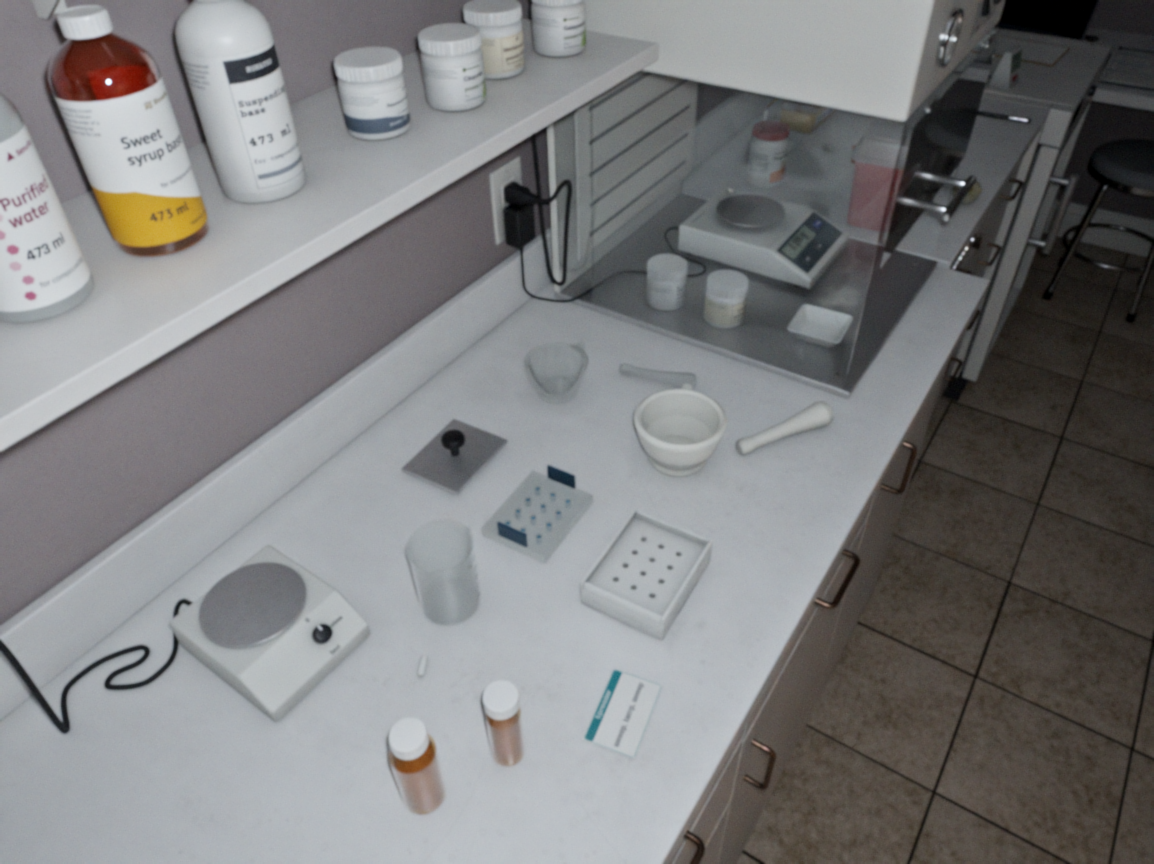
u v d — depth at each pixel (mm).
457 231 1222
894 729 1814
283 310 1003
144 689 882
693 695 862
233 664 844
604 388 1236
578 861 744
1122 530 2212
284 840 764
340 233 705
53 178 735
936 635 1987
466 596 962
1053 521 2241
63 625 880
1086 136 3112
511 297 1366
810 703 1631
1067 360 2754
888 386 1223
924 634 1990
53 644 878
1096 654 1939
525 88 925
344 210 722
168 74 788
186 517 966
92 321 604
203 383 943
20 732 849
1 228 560
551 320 1369
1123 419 2535
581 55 1001
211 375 949
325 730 843
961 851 1625
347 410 1132
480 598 959
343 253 1051
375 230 1083
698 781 795
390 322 1170
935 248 1509
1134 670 1906
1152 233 3154
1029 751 1770
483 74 877
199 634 872
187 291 631
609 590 926
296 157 737
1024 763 1751
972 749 1777
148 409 896
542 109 880
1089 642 1963
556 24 970
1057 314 2949
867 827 1663
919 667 1925
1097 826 1653
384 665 897
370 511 1064
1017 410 2577
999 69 2097
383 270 1122
